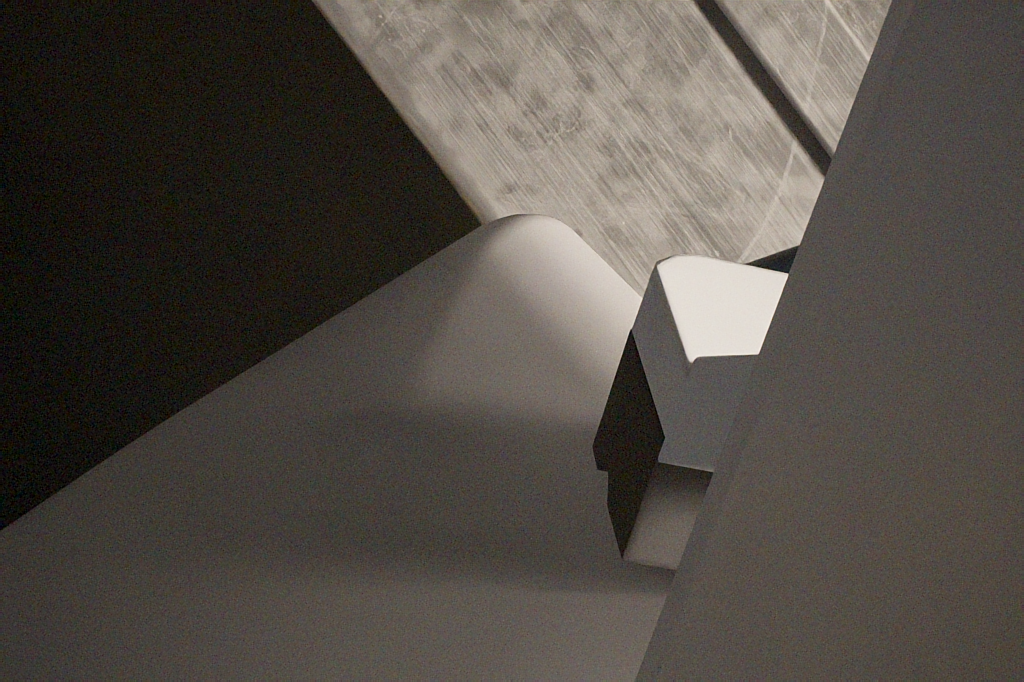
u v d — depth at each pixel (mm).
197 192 1232
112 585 193
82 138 1233
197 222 1234
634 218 367
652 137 365
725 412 137
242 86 1221
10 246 1245
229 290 1238
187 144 1228
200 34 1219
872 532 93
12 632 195
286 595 184
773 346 108
